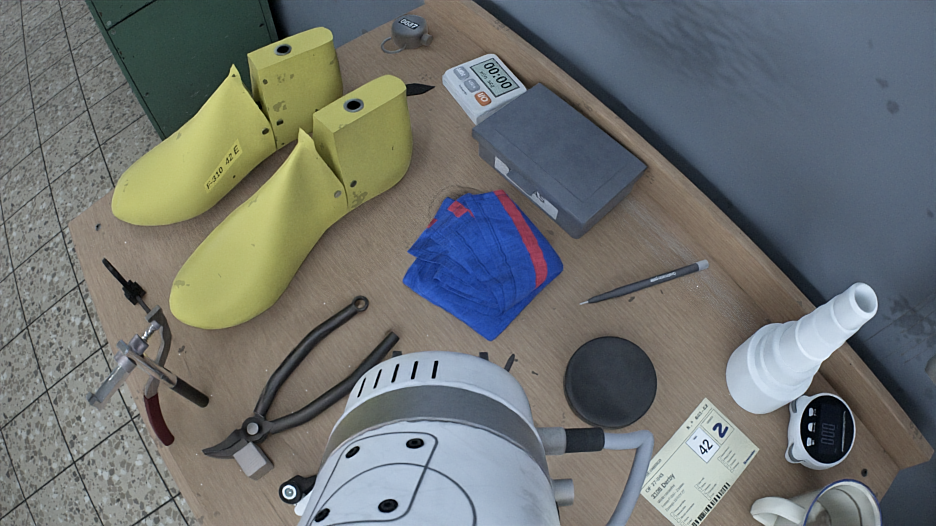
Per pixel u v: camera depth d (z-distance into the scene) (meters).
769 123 0.459
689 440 0.465
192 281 0.462
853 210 0.424
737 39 0.435
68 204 1.633
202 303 0.457
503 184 0.589
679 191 0.538
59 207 1.627
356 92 0.494
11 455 1.212
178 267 0.538
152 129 1.781
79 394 1.329
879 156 0.372
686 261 0.550
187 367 0.489
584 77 0.644
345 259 0.546
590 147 0.558
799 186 0.467
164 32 1.253
